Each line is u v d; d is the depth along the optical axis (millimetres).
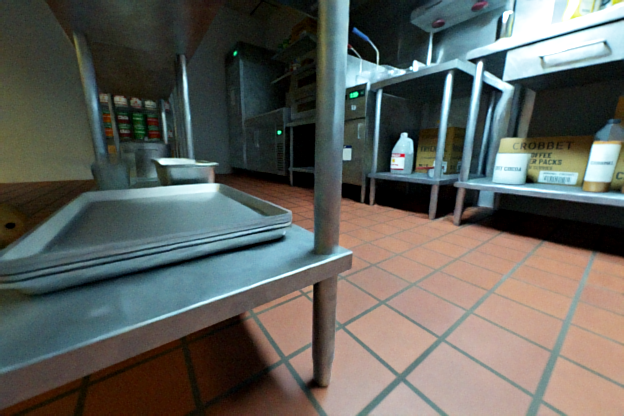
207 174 762
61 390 385
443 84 1471
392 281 724
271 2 3648
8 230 696
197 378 408
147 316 208
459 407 366
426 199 2036
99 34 925
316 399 375
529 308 604
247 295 256
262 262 313
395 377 414
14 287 215
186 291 246
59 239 325
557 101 1427
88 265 246
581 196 899
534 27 1459
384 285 702
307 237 407
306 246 368
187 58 1155
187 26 859
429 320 556
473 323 548
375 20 2364
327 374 389
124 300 230
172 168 699
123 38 956
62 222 372
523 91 1533
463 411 360
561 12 1374
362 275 758
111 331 191
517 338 505
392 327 533
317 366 386
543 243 1050
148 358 446
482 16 1662
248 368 428
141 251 268
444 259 880
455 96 1773
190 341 487
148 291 246
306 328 527
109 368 425
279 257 328
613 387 400
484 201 1793
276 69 3737
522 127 1557
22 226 735
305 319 555
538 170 1202
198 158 3936
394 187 2422
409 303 619
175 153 3702
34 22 2673
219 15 3749
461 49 1789
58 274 231
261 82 3631
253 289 259
